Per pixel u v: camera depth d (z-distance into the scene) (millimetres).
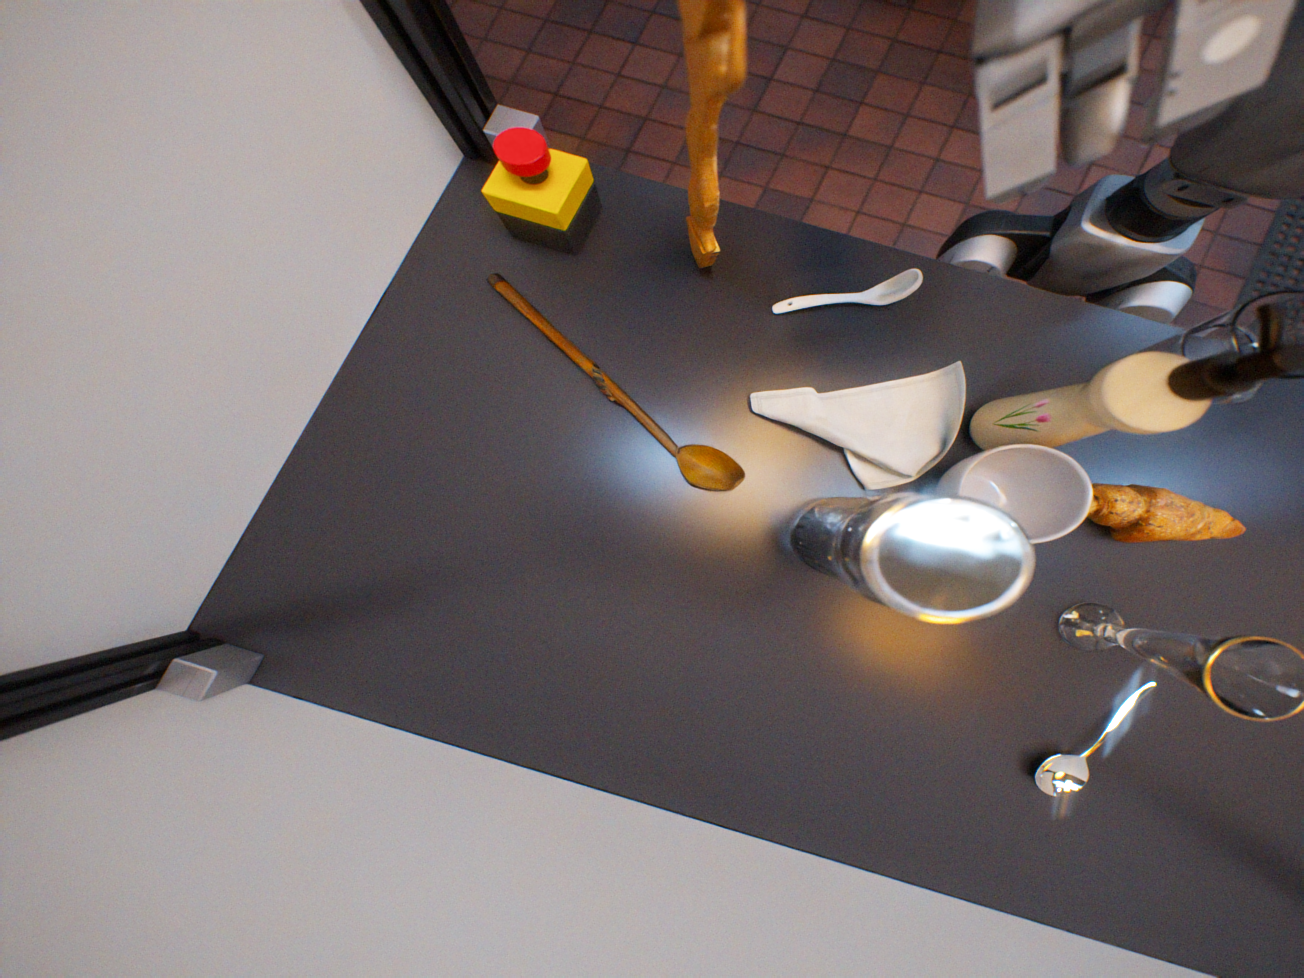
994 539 186
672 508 349
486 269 360
